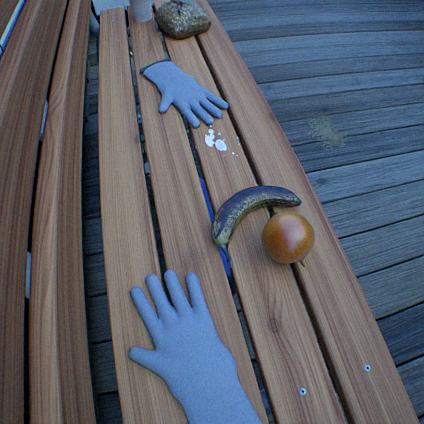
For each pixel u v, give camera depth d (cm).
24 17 41.4
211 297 48.8
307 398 40.2
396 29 193.4
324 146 129.8
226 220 52.8
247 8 205.6
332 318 46.4
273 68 161.8
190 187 60.5
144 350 43.4
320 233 54.6
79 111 52.7
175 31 88.4
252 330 45.9
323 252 52.6
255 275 50.7
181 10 87.3
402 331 87.8
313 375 41.9
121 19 102.1
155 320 45.6
